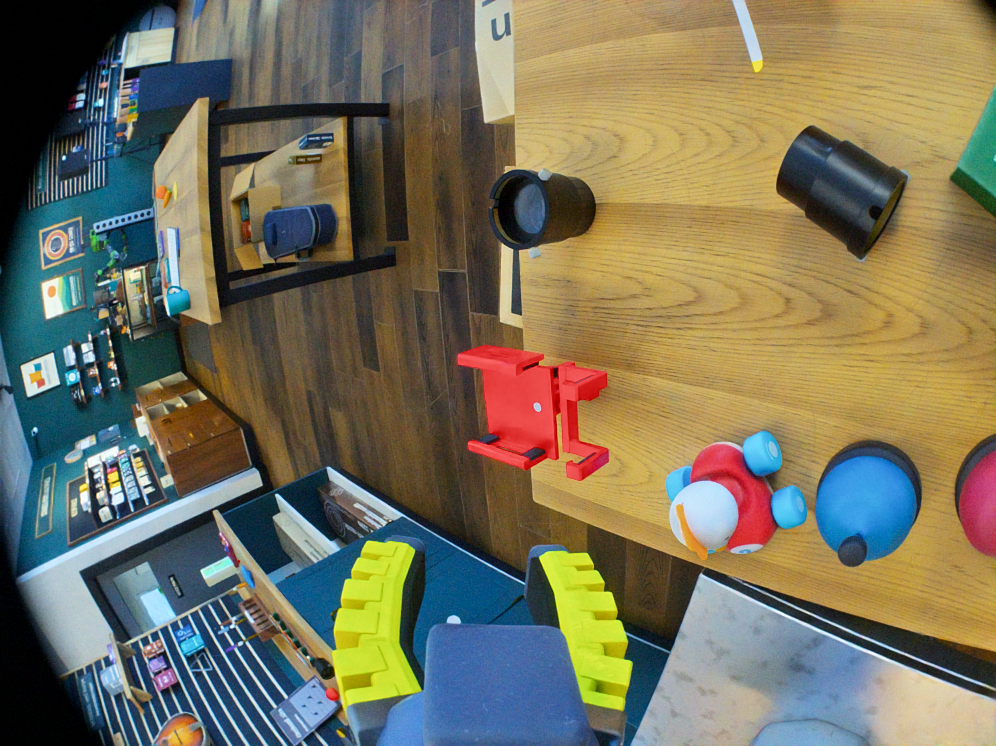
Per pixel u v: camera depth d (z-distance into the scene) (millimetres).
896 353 284
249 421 4046
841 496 288
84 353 4456
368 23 1656
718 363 369
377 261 1881
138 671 1646
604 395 443
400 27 1556
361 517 2425
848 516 282
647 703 1336
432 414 2095
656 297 384
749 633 442
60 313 4022
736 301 345
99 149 3870
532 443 405
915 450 290
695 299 364
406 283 1949
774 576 389
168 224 1622
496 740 57
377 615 123
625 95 340
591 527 1725
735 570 412
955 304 248
